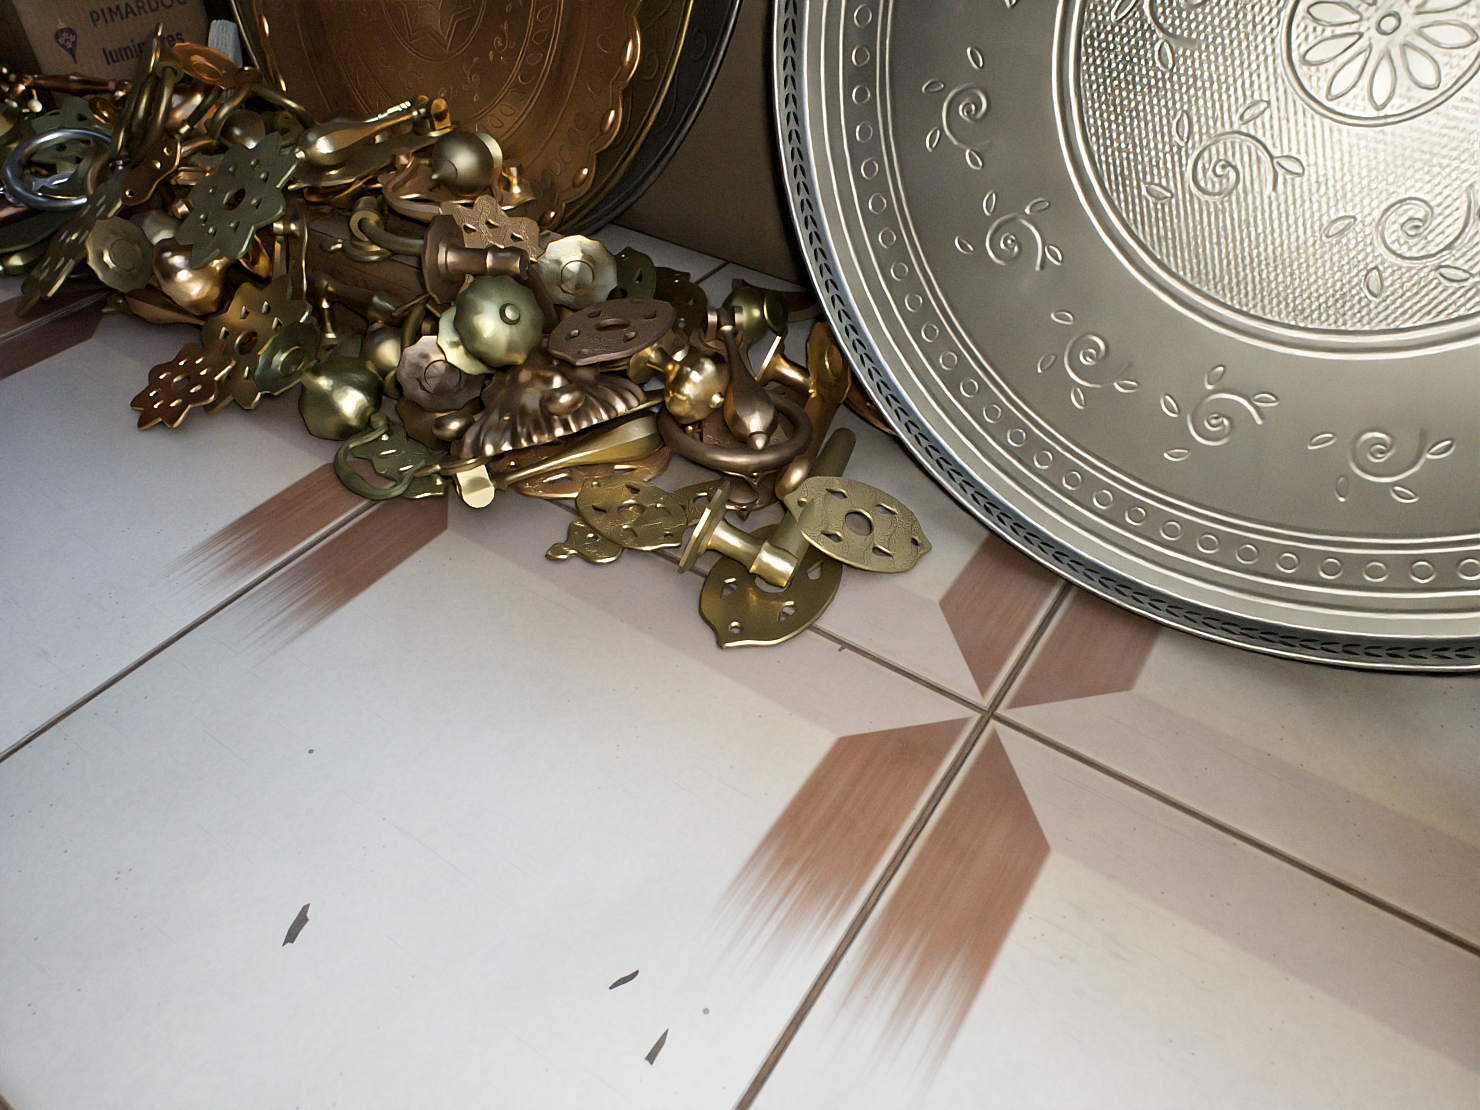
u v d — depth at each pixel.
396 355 0.711
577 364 0.595
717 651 0.565
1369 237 0.488
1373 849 0.478
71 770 0.500
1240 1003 0.424
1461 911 0.455
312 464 0.681
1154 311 0.551
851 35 0.590
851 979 0.430
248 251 0.754
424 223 0.761
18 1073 0.395
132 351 0.782
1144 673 0.557
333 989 0.423
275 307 0.725
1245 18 0.486
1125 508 0.595
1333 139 0.483
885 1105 0.393
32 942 0.435
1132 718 0.534
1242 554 0.568
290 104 0.812
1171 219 0.532
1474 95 0.449
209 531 0.631
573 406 0.582
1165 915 0.453
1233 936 0.446
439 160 0.677
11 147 0.953
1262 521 0.557
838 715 0.533
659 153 0.755
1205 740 0.524
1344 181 0.486
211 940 0.437
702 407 0.640
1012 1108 0.393
